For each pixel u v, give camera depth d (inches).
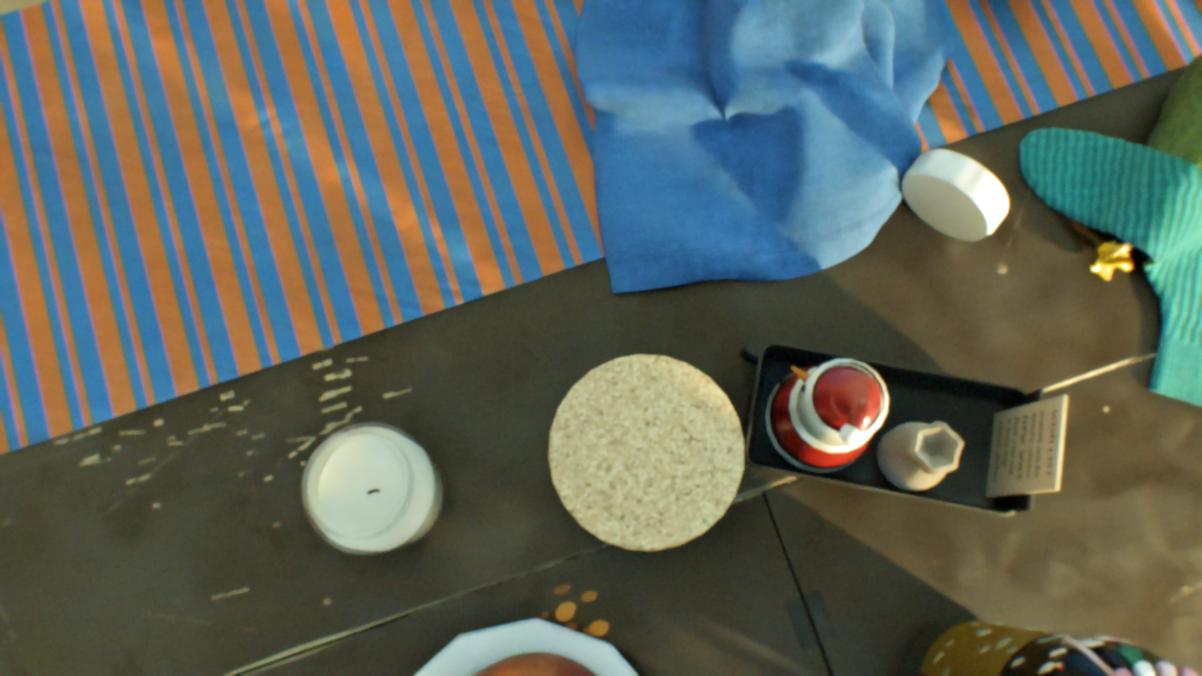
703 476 18.61
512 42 25.55
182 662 22.15
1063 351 23.67
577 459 18.69
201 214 24.52
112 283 24.13
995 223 22.76
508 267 24.17
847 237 23.89
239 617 22.37
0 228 24.47
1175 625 22.22
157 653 22.20
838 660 22.09
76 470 23.14
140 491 23.03
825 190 23.41
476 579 22.53
